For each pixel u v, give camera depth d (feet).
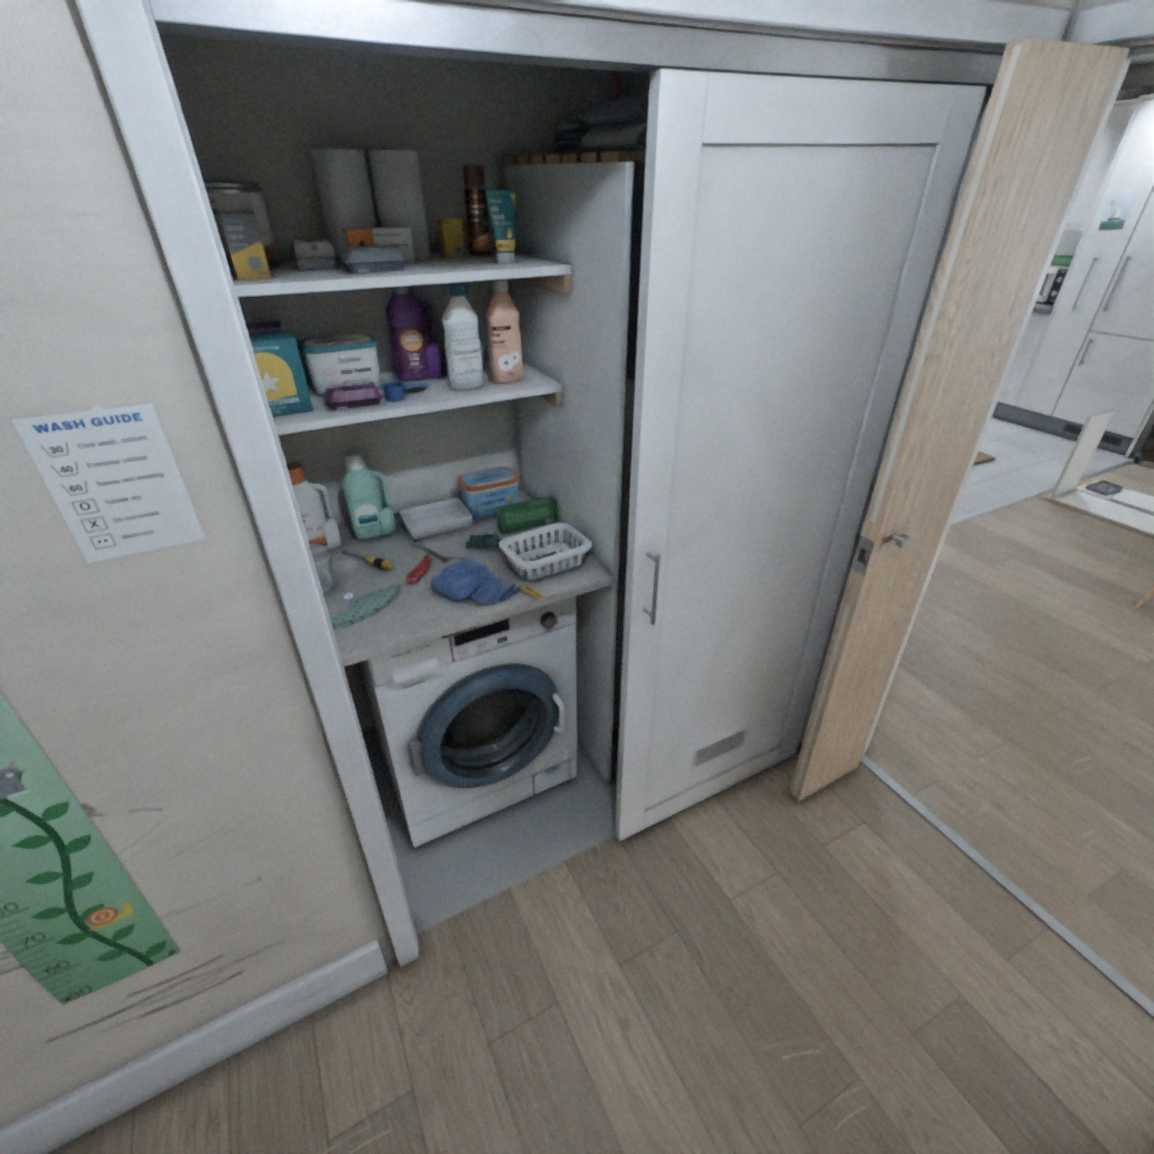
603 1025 5.241
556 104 5.540
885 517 5.052
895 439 4.751
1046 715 8.196
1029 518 12.798
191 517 3.030
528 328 5.919
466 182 5.123
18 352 2.462
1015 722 8.091
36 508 2.731
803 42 3.359
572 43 2.860
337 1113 4.785
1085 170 4.376
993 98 3.664
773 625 6.034
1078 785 7.276
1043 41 3.490
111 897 3.873
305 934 4.887
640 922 5.942
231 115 4.599
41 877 3.588
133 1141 4.682
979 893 6.195
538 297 5.556
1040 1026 5.264
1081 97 3.847
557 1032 5.201
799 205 3.883
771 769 7.448
